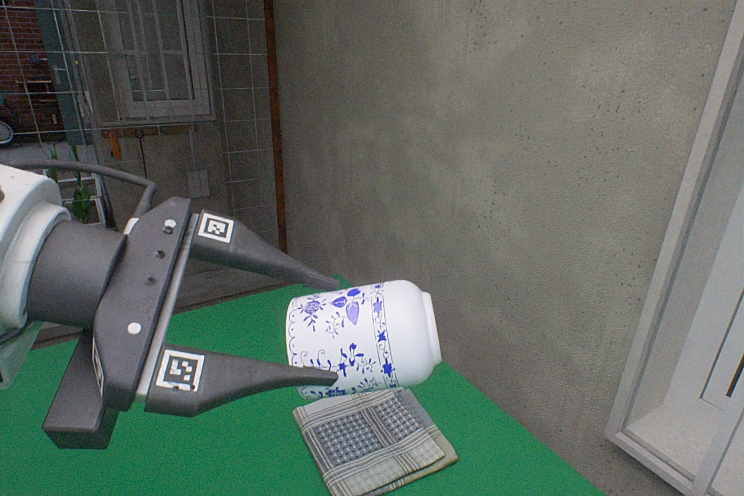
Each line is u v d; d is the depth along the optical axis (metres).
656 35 0.532
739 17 0.437
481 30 0.753
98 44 1.967
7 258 0.199
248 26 1.694
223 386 0.223
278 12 1.438
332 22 1.163
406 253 1.076
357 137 1.167
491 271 0.843
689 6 0.499
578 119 0.636
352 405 0.689
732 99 0.486
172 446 0.641
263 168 1.866
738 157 0.544
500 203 0.791
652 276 0.590
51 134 6.685
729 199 0.574
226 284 1.626
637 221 0.593
